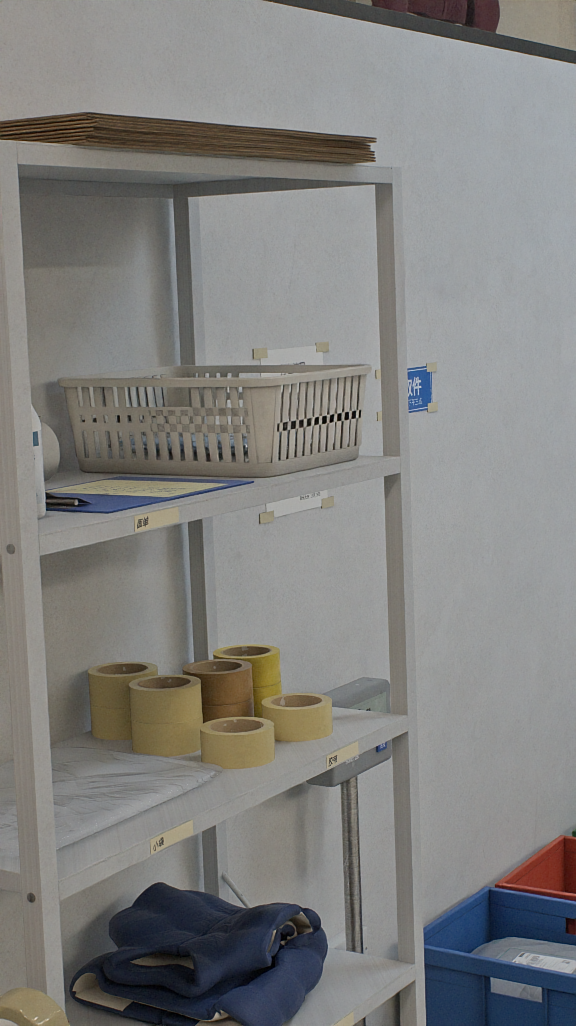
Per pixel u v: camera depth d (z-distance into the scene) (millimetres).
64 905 2711
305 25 3193
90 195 2659
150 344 2839
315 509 3288
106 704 2650
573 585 4324
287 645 3225
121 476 2517
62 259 2647
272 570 3172
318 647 3317
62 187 2603
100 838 2181
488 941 3880
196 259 2851
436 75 3623
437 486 3698
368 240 3415
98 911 2783
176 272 2857
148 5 2800
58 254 2639
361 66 3367
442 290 3682
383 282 2658
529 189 4022
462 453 3790
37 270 2600
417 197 3575
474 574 3861
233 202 3022
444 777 3778
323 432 2555
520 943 3734
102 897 2790
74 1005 2677
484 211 3833
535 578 4133
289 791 3250
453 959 3515
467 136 3751
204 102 2939
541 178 4074
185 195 2822
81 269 2686
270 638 3175
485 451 3883
